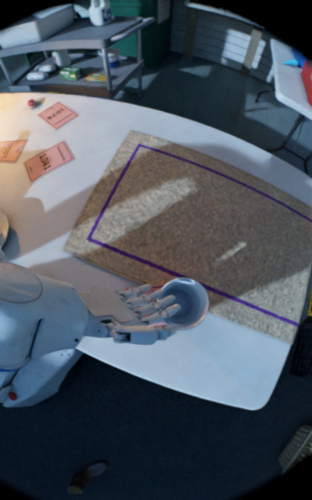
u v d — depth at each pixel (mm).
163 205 584
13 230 589
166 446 1032
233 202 582
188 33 1431
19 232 587
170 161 619
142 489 934
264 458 938
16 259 568
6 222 577
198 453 1004
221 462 968
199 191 592
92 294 301
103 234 571
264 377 469
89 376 1164
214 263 543
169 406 1105
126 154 629
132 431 1069
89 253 560
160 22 1307
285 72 803
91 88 1002
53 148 653
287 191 593
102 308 285
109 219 580
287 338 485
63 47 739
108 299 309
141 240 563
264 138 1534
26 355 213
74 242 568
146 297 374
